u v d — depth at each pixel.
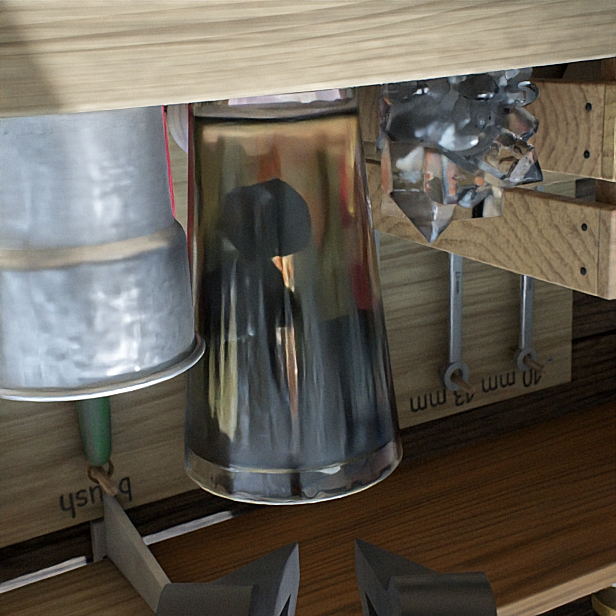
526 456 1.008
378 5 0.321
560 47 0.360
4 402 0.791
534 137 0.574
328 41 0.315
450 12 0.335
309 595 0.793
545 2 0.353
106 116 0.323
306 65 0.313
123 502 0.859
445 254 0.973
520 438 1.049
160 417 0.859
